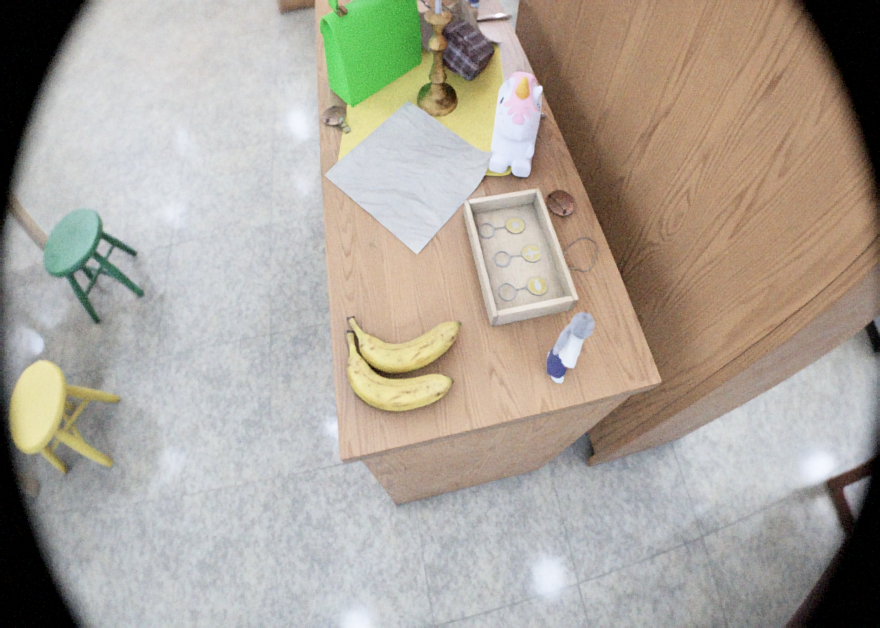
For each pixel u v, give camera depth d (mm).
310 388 1359
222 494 1209
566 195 726
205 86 2010
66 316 1442
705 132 610
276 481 1233
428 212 704
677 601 1110
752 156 528
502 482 1251
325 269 1553
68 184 1733
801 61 414
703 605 1102
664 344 808
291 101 1952
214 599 1086
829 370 1424
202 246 1586
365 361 570
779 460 1281
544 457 1066
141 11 2393
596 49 877
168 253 1570
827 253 434
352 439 544
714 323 658
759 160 517
